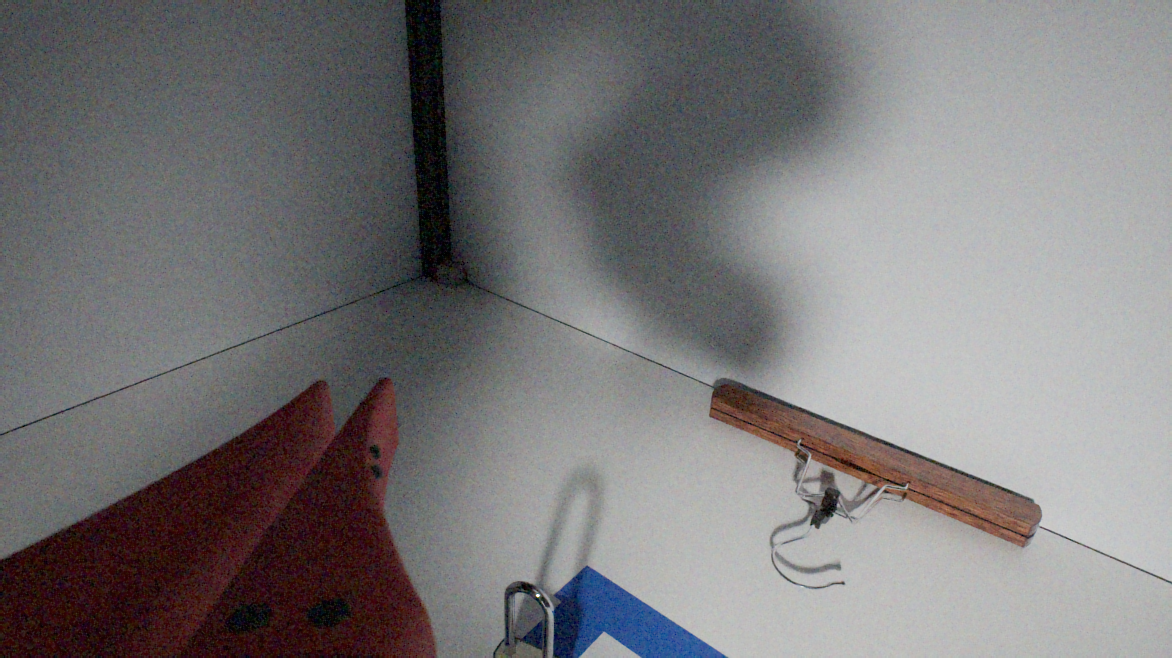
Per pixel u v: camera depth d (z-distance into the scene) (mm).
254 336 853
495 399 769
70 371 708
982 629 538
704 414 764
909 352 658
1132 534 594
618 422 744
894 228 629
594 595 547
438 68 899
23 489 617
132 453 665
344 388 773
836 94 622
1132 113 503
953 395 647
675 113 724
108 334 725
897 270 640
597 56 759
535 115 838
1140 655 525
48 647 79
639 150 766
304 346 845
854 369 698
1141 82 494
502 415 745
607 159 796
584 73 776
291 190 830
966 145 573
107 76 654
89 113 652
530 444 705
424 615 86
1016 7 523
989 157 566
